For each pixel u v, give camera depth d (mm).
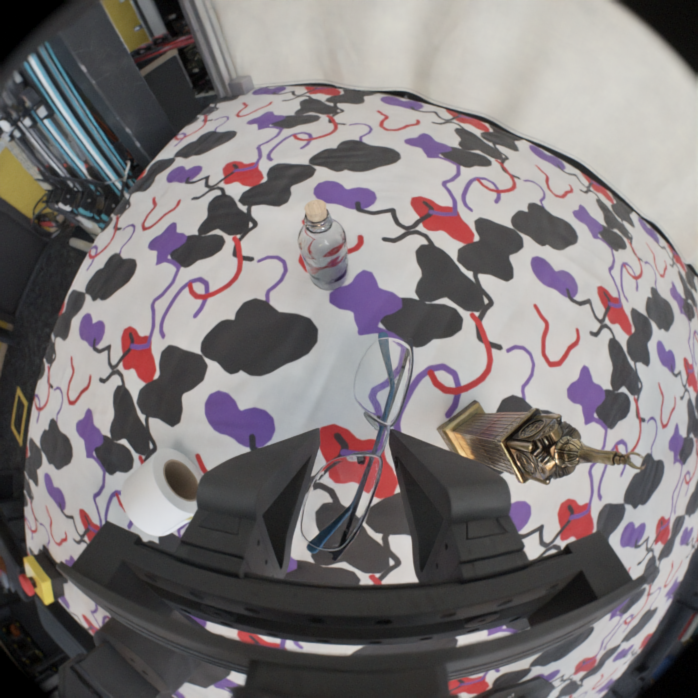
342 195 286
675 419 202
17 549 484
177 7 731
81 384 256
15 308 1272
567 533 194
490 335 245
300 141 314
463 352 243
